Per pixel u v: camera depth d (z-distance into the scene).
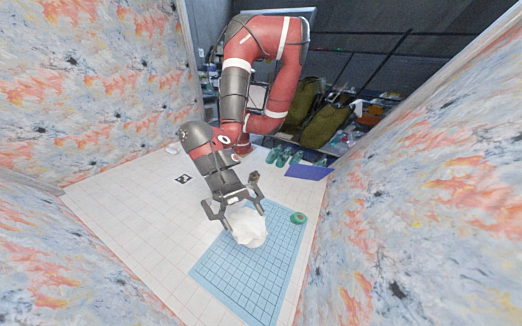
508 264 0.136
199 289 0.391
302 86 1.014
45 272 0.243
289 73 0.415
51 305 0.202
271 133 0.692
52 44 0.414
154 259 0.439
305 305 0.350
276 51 0.368
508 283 0.131
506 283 0.131
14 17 0.352
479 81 0.294
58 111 0.494
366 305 0.226
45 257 0.272
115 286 0.313
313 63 2.442
